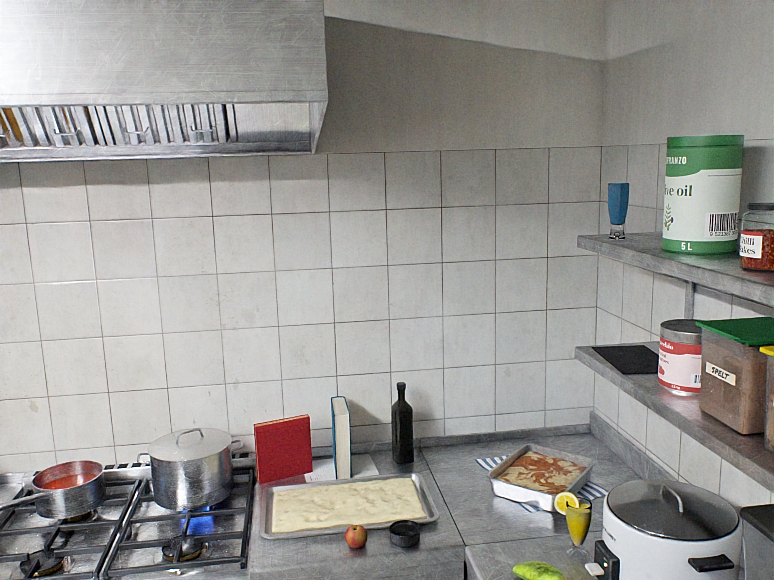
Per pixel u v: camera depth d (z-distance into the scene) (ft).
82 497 7.125
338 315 8.156
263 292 7.975
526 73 7.960
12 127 6.803
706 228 5.171
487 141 8.038
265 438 7.642
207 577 6.181
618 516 5.431
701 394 5.097
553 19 7.893
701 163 5.101
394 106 7.808
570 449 8.383
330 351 8.222
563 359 8.688
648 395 5.488
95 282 7.678
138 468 7.945
